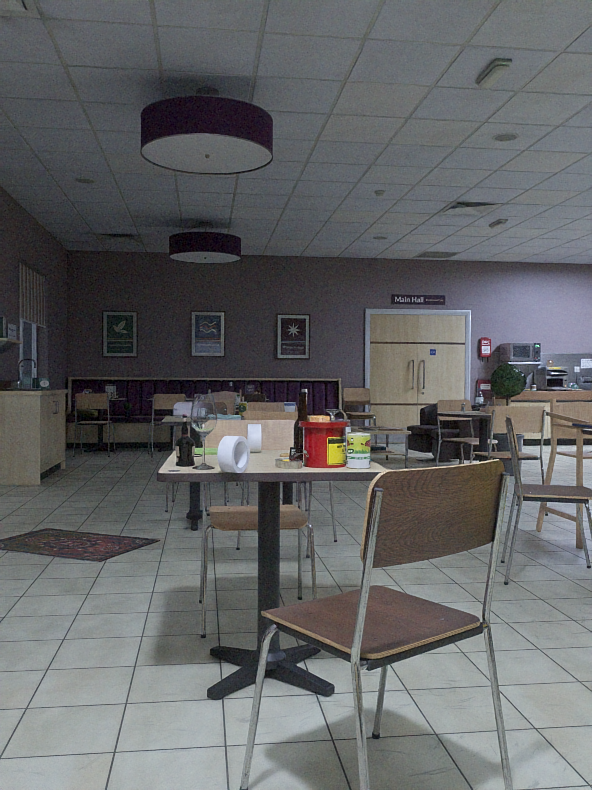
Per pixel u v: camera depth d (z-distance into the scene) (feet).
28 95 16.688
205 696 7.632
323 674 8.220
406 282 38.741
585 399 37.856
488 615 5.699
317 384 37.831
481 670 8.358
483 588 11.677
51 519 17.252
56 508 18.729
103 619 10.069
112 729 6.901
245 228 31.123
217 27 13.418
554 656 8.796
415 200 26.171
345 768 6.227
